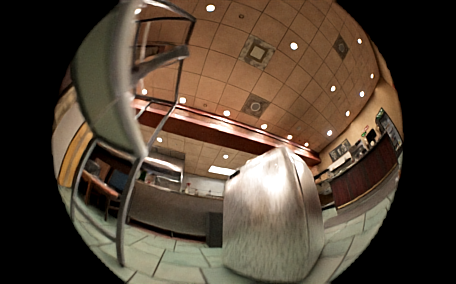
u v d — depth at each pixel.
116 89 0.203
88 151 0.311
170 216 1.350
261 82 2.115
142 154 0.550
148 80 1.937
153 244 0.602
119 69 0.172
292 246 0.280
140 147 0.506
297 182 0.498
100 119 0.317
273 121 2.959
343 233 0.301
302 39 1.164
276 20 0.981
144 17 0.631
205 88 2.262
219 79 2.102
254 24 1.141
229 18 1.071
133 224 0.963
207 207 1.716
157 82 2.025
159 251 0.496
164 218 1.280
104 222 0.347
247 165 0.881
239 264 0.380
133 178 0.447
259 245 0.402
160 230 1.358
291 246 0.283
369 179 0.644
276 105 2.556
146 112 2.085
